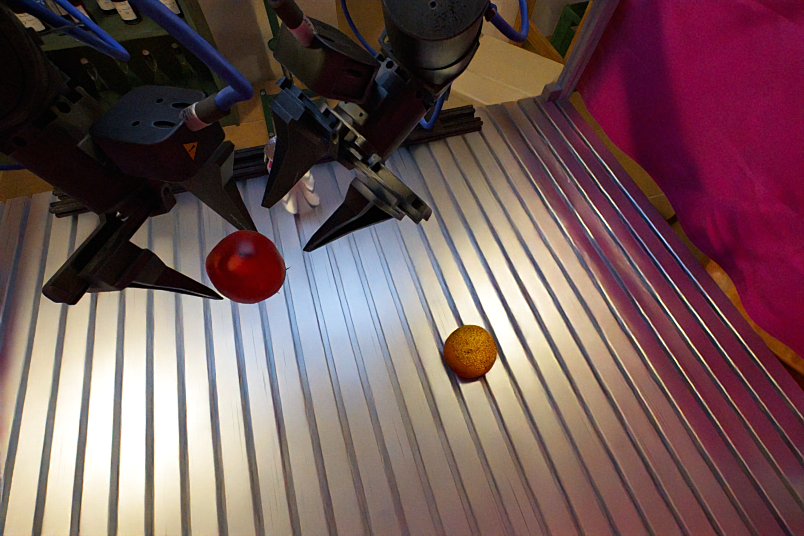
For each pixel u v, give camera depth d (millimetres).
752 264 544
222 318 520
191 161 185
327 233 279
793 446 465
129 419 453
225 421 456
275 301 535
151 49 1742
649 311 547
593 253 594
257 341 506
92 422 450
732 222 542
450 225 611
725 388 496
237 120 1861
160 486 421
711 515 427
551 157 695
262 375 484
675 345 523
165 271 246
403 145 691
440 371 494
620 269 581
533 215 627
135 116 178
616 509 425
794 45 439
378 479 431
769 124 479
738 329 538
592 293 559
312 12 1840
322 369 490
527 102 770
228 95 158
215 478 427
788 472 449
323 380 483
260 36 1862
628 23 634
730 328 542
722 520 423
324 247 582
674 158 625
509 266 590
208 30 1710
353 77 202
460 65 239
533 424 474
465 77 1414
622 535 413
